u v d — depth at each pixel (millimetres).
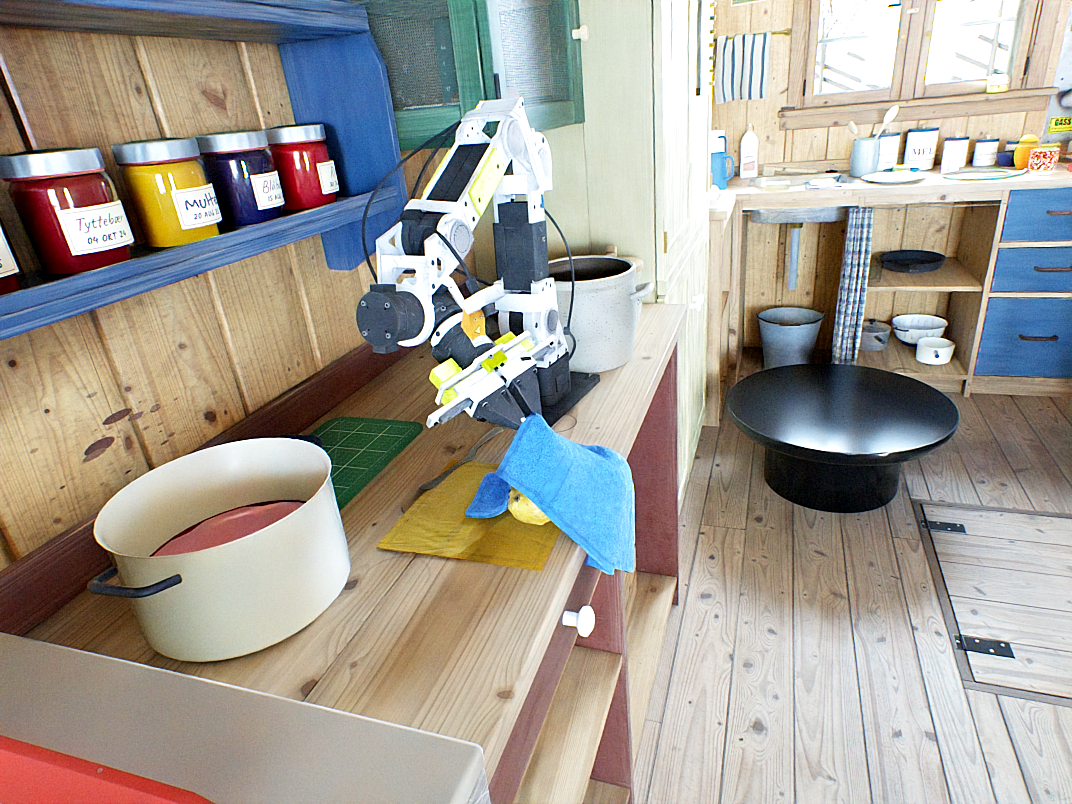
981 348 2761
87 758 374
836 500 2177
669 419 1640
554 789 943
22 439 706
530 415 796
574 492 772
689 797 1373
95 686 421
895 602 1815
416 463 961
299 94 1035
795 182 3095
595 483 799
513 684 584
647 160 1470
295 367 1095
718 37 2997
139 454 841
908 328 3081
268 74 1005
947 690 1553
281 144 908
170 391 872
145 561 589
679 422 2027
